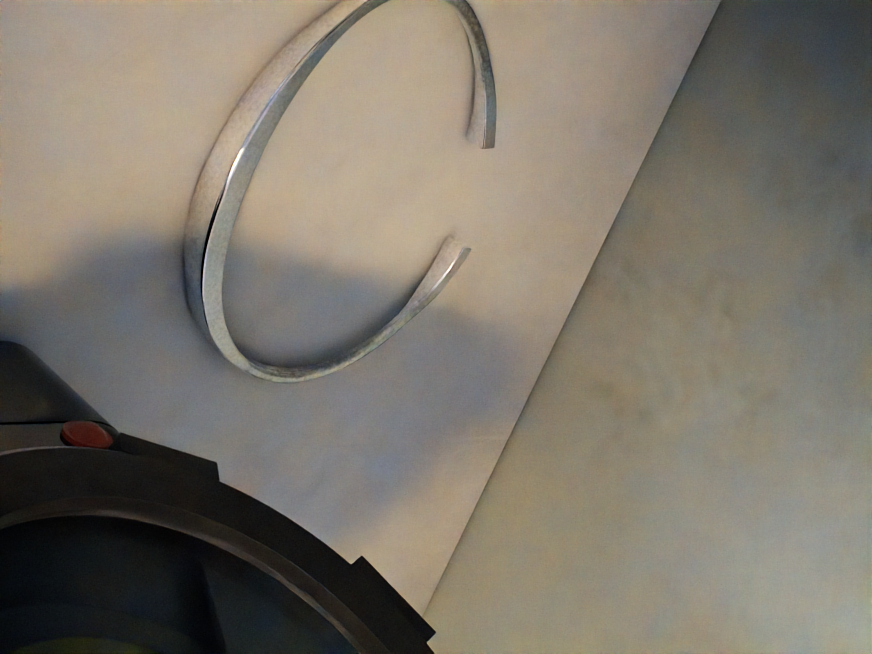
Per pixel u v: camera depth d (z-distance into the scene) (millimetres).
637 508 298
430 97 252
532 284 295
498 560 316
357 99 242
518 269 290
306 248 250
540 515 311
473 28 247
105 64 209
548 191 284
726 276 289
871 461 271
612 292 304
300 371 259
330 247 254
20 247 214
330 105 239
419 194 262
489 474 316
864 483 272
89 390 235
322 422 274
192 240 230
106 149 215
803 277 280
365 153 249
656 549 295
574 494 307
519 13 257
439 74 251
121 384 238
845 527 274
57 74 205
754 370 285
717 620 287
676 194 296
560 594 307
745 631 284
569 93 275
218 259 231
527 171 278
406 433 291
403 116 250
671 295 296
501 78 261
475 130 260
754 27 289
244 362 247
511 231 283
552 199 286
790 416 281
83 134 212
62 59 204
